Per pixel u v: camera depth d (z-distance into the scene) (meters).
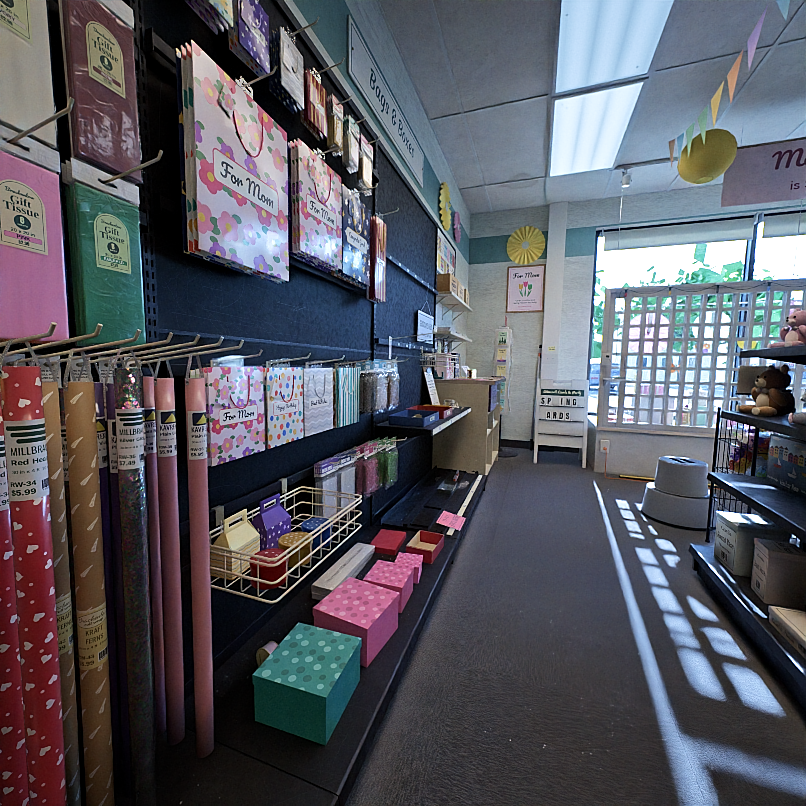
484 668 1.290
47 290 0.615
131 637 0.607
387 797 0.904
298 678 0.906
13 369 0.428
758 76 2.523
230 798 0.764
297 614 1.319
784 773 0.980
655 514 2.563
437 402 3.006
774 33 2.207
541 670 1.286
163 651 0.821
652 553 2.119
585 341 4.486
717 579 1.619
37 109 0.604
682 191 4.066
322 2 1.563
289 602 1.384
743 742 1.057
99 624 0.580
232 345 1.079
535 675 1.265
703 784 0.948
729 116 2.915
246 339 1.125
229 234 0.925
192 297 0.949
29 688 0.461
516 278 4.680
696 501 2.428
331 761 0.836
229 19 0.899
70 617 0.619
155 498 0.785
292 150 1.160
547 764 0.985
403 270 2.304
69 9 0.629
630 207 4.233
